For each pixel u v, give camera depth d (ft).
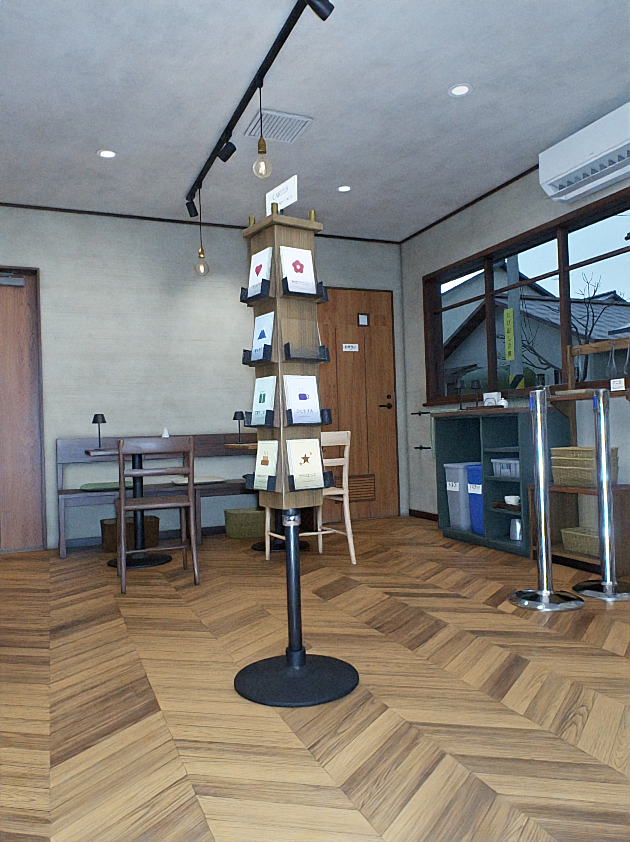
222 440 16.473
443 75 9.965
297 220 6.409
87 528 15.259
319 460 6.480
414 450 18.401
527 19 8.652
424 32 8.863
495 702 5.922
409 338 18.504
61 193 14.256
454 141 12.288
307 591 10.238
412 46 9.180
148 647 7.776
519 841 3.939
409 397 18.584
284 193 6.600
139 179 13.619
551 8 8.438
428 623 8.367
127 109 10.689
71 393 15.198
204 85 10.030
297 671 6.466
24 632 8.544
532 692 6.116
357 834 4.058
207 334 16.521
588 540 11.079
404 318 18.735
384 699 6.066
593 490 10.626
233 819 4.258
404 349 18.778
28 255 14.908
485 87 10.359
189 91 10.191
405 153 12.755
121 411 15.635
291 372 6.390
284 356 6.271
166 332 16.111
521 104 10.948
